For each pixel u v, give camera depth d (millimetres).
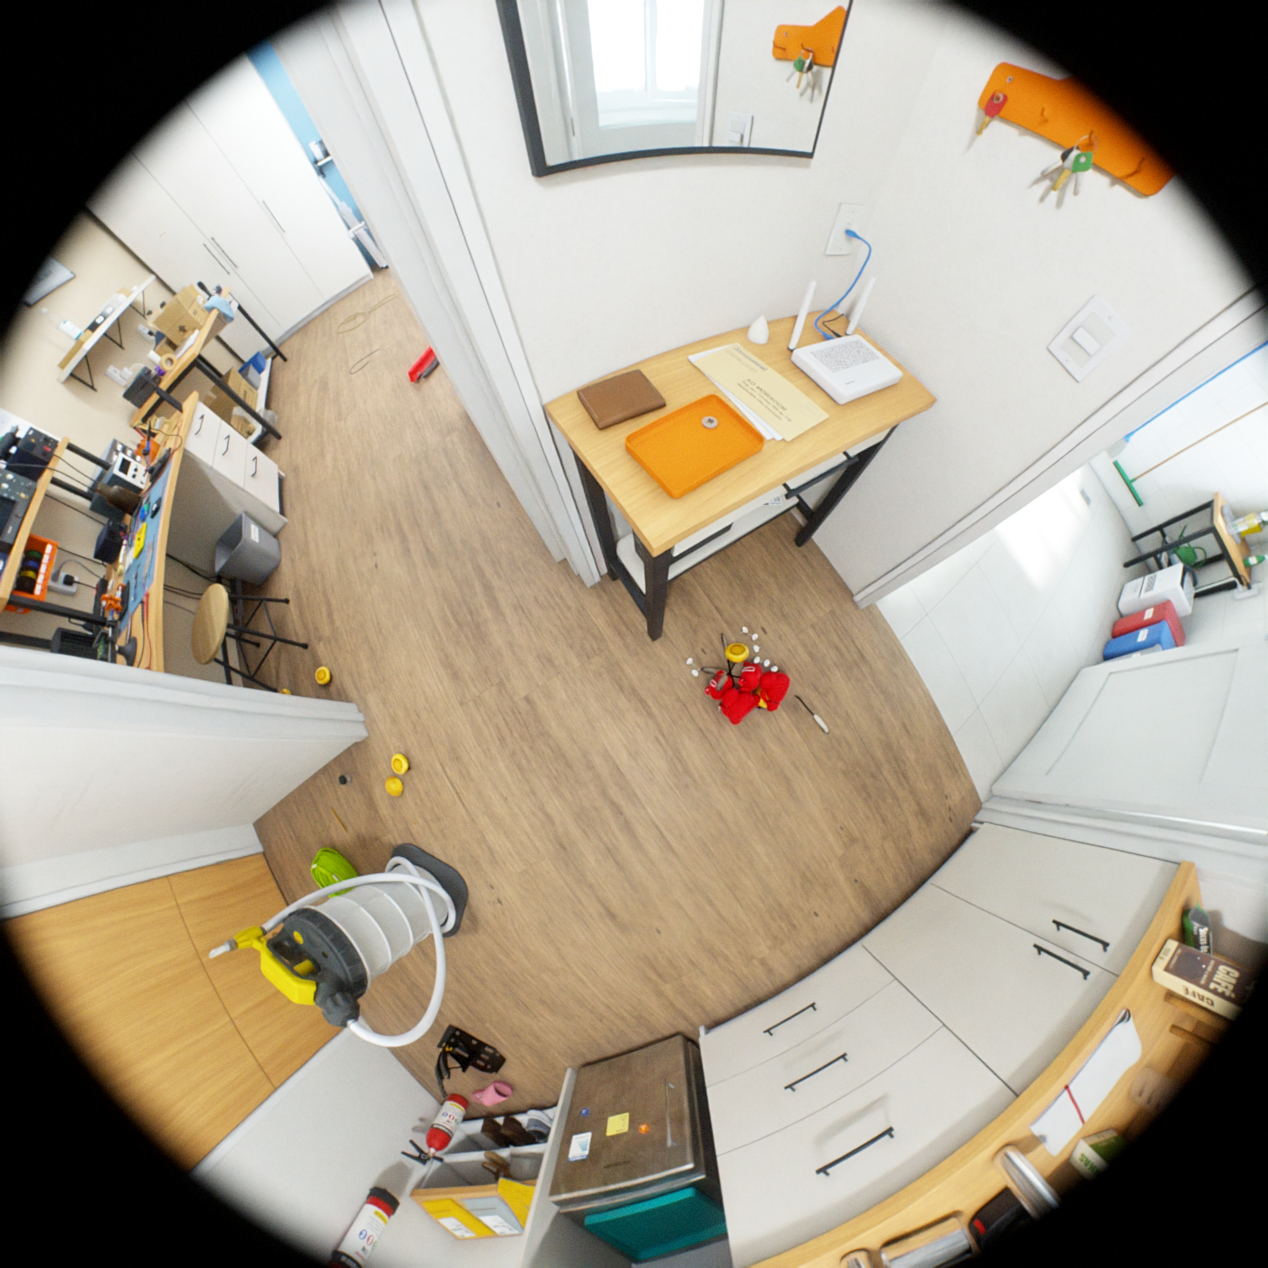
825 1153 292
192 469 813
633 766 1200
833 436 529
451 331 435
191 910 581
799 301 572
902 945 808
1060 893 495
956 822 1101
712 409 537
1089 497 1423
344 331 1848
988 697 1199
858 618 1282
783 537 1351
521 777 1197
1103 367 224
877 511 968
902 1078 376
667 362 567
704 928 1072
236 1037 420
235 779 782
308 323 2005
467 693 1258
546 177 213
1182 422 711
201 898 649
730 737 1211
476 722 1237
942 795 1131
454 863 1131
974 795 1119
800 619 1286
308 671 1287
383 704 1254
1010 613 1270
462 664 1280
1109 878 394
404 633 1309
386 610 1331
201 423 798
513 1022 974
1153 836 351
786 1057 634
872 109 170
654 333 526
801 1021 754
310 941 513
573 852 1142
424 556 1372
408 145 118
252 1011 534
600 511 873
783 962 1025
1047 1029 255
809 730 1207
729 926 1071
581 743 1218
